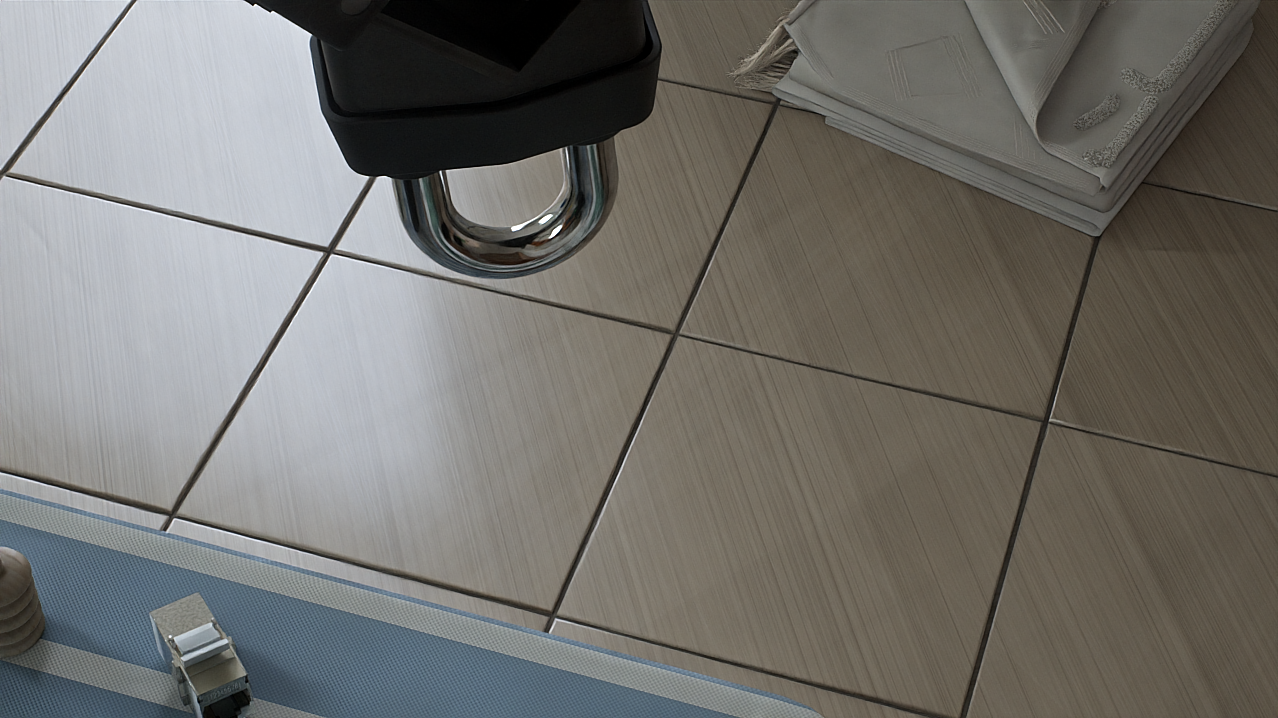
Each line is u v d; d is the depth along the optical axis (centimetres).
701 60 222.5
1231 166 213.1
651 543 183.0
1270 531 184.5
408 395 193.2
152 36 224.0
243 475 187.3
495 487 186.7
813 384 194.6
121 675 66.9
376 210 208.1
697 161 212.9
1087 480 187.8
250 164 212.0
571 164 48.6
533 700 66.4
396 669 67.1
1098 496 186.7
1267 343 198.3
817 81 213.7
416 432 190.5
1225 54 218.2
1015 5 212.6
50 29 224.5
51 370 194.7
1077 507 185.9
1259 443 190.7
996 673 175.0
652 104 46.9
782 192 210.2
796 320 199.5
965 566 181.8
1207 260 204.9
